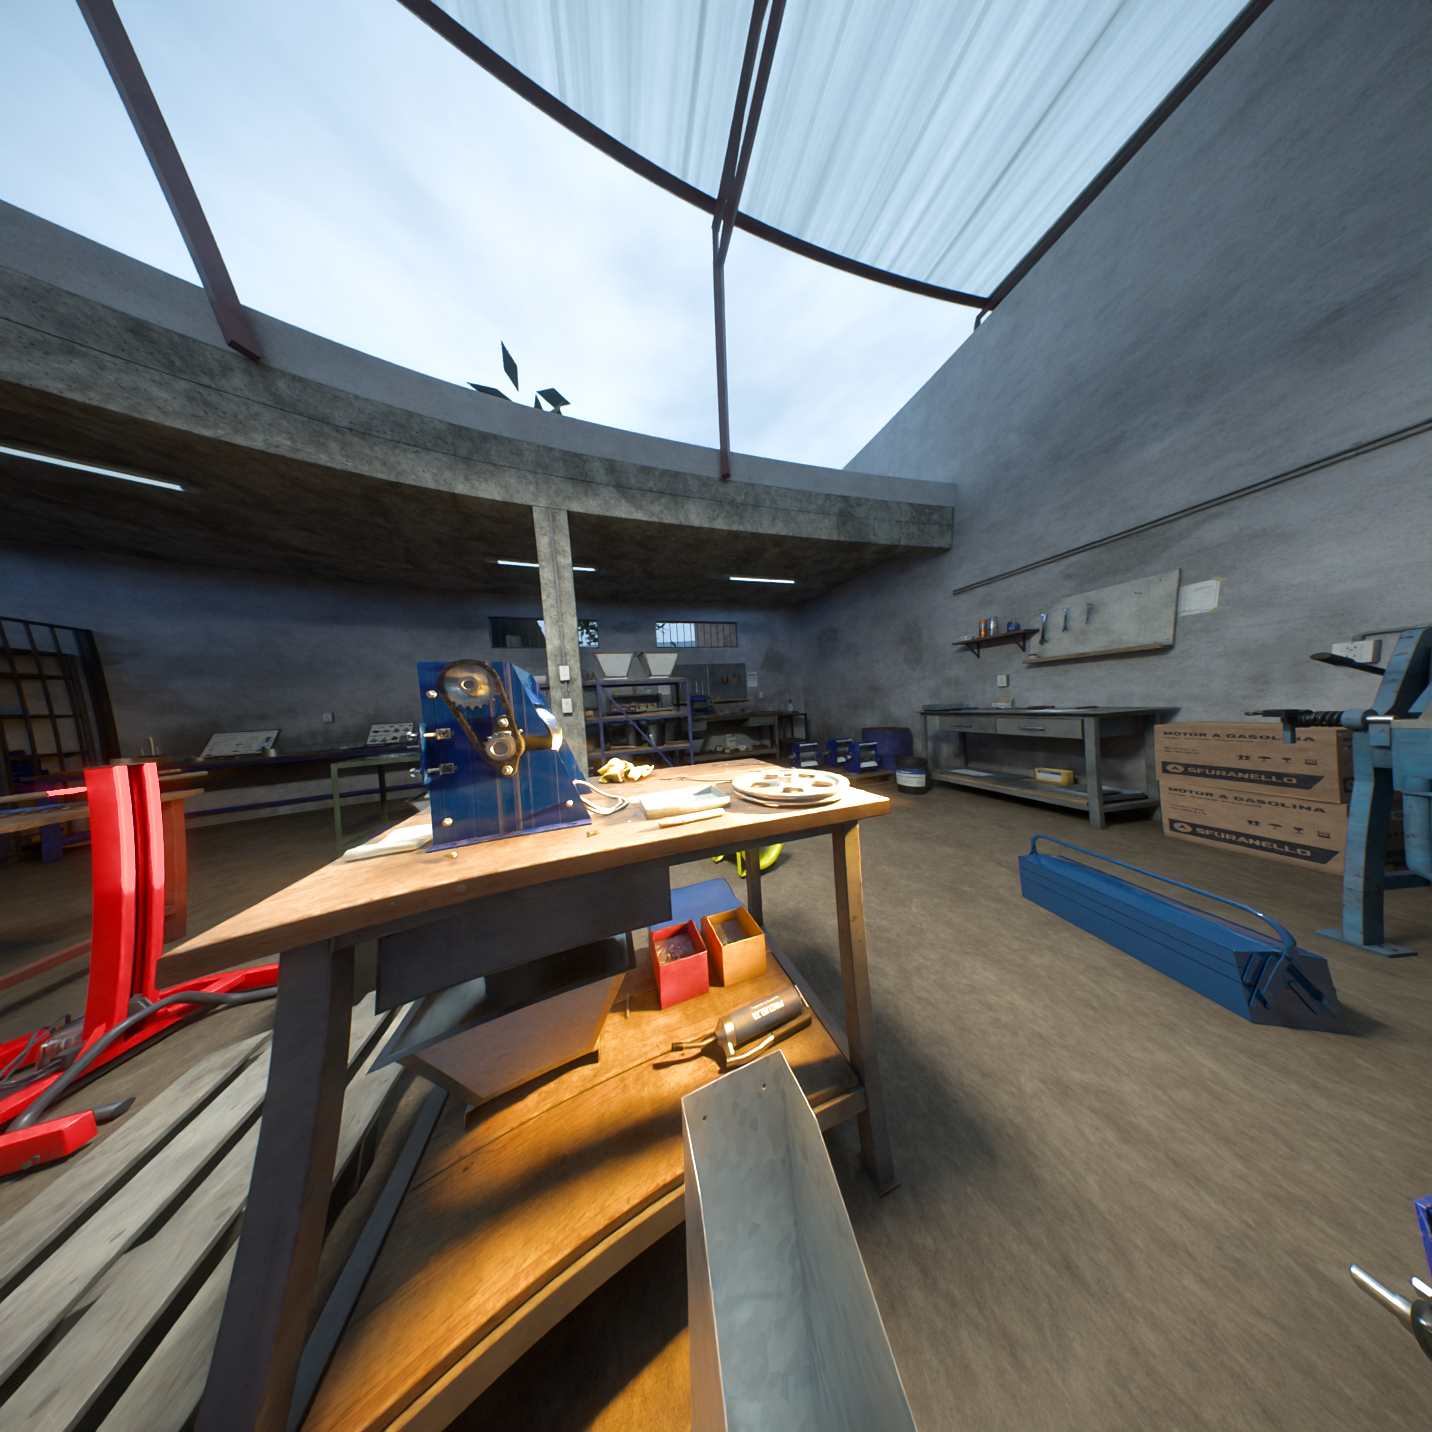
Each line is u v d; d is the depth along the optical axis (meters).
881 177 3.115
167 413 2.243
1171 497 2.825
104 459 2.953
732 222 2.864
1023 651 3.517
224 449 2.352
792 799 0.773
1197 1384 0.751
